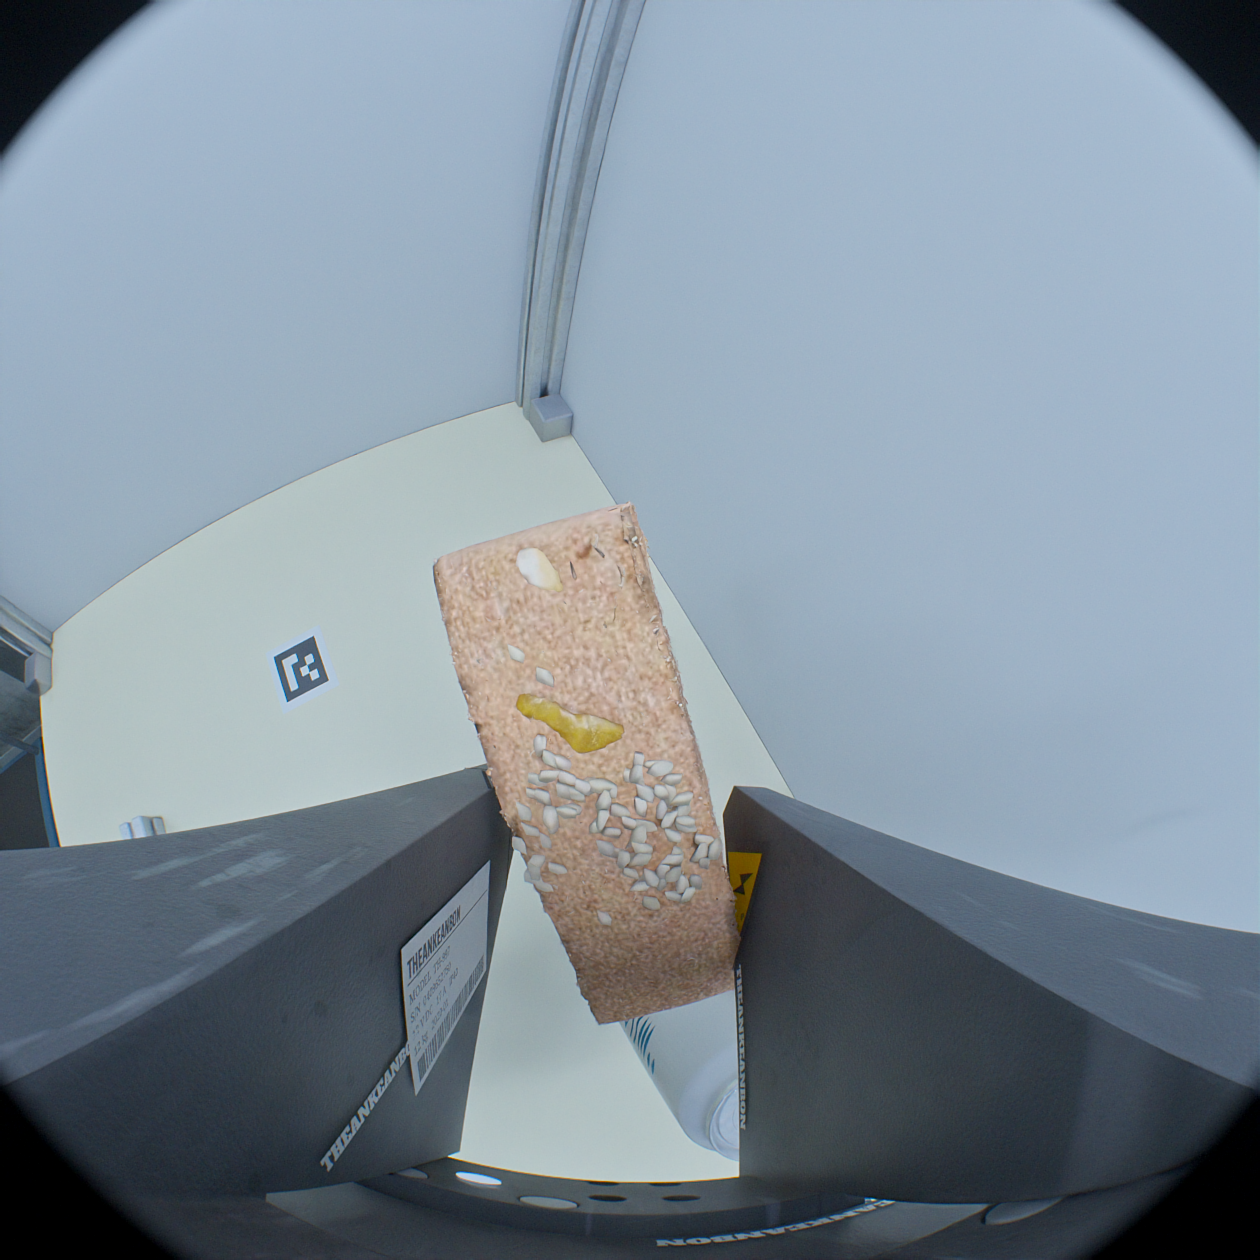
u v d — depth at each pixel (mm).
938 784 196
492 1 78
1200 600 67
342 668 291
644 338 260
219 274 151
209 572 288
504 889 76
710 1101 106
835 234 129
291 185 134
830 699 251
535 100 158
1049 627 125
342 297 226
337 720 278
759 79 99
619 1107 208
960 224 88
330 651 293
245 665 273
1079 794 123
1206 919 53
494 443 387
